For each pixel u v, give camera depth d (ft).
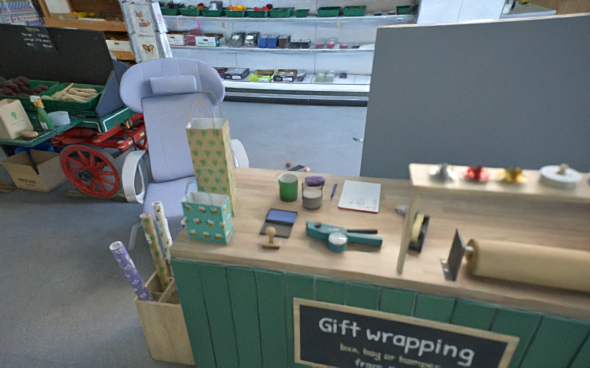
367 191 4.760
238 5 16.383
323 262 3.672
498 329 3.496
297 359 4.421
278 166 11.769
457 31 4.657
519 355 3.611
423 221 4.045
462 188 2.901
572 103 4.839
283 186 4.508
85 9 20.242
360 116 15.469
